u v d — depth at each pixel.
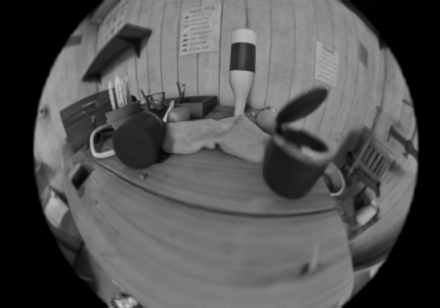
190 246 0.064
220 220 0.088
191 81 0.462
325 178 0.404
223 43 0.336
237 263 0.054
